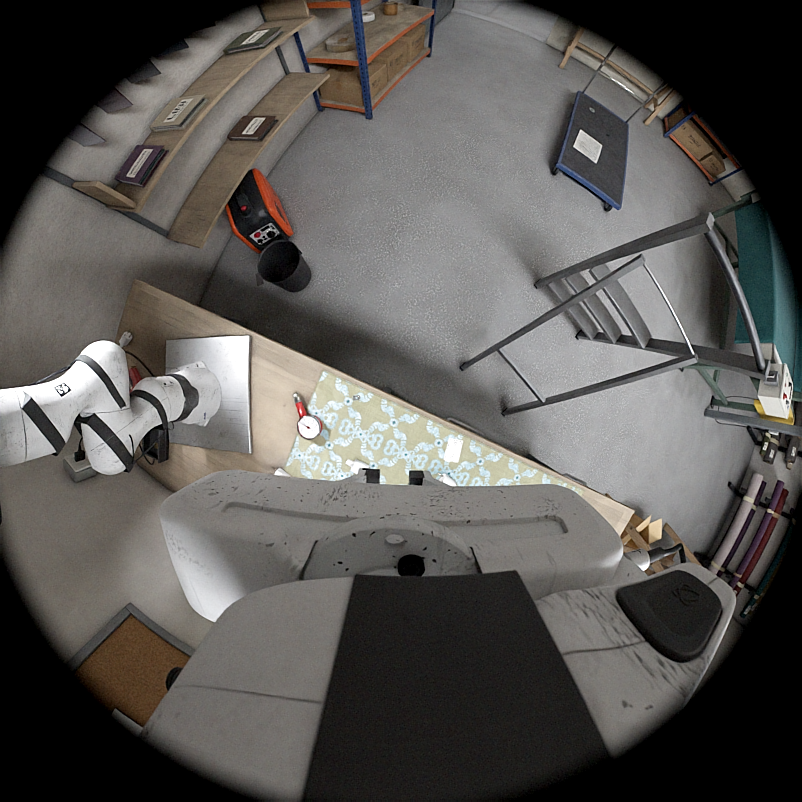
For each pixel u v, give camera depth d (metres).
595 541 0.078
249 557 0.069
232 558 0.069
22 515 0.244
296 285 1.376
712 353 0.479
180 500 0.082
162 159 0.537
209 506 0.093
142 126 0.459
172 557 0.073
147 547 0.492
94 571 0.321
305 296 1.491
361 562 0.077
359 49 0.713
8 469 0.273
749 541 1.196
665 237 0.384
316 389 0.685
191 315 0.667
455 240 1.440
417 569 0.074
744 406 1.120
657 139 1.191
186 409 0.551
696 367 1.315
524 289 1.465
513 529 0.098
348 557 0.077
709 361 0.484
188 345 0.664
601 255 0.724
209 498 0.099
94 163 0.387
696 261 1.362
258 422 0.699
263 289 1.487
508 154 1.345
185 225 0.965
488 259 1.449
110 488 0.557
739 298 0.274
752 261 0.723
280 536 0.072
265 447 0.707
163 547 0.529
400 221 1.431
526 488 0.131
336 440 0.699
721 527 1.672
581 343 1.493
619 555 0.070
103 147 0.375
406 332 1.508
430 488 0.134
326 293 1.488
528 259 1.442
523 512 0.107
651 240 0.436
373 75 1.013
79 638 0.175
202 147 0.813
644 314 1.452
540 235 1.419
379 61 0.992
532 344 1.502
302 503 0.111
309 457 0.706
